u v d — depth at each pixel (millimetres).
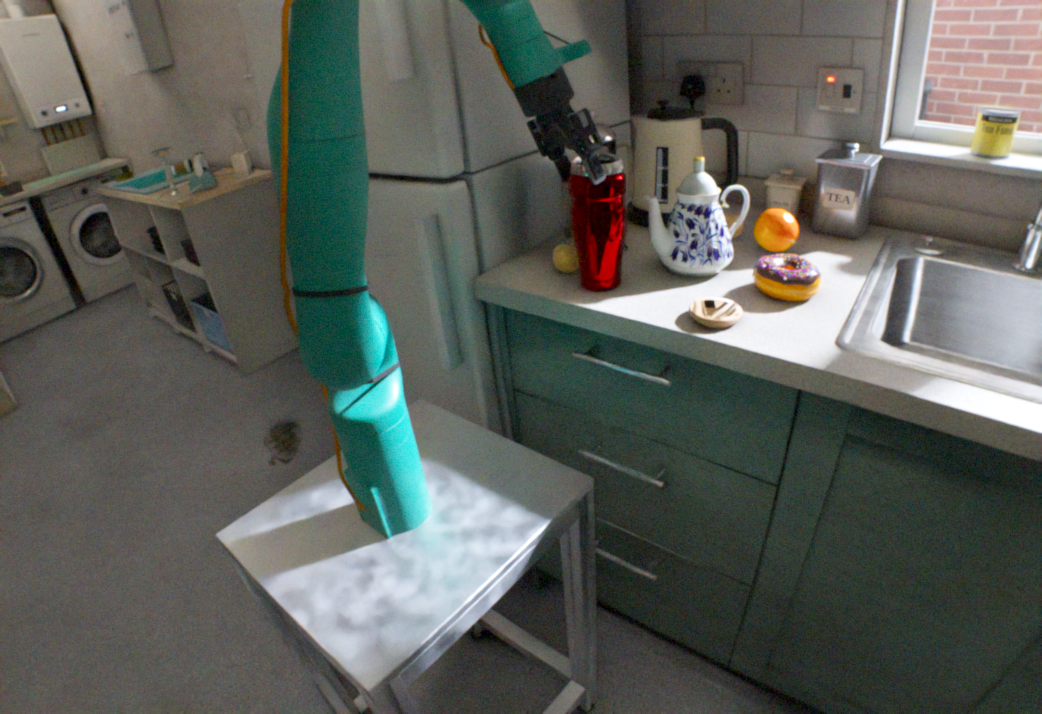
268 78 1070
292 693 1269
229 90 2359
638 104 1280
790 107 1066
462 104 886
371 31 840
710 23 1077
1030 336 844
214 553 1678
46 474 2078
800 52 999
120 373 2769
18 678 1299
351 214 528
